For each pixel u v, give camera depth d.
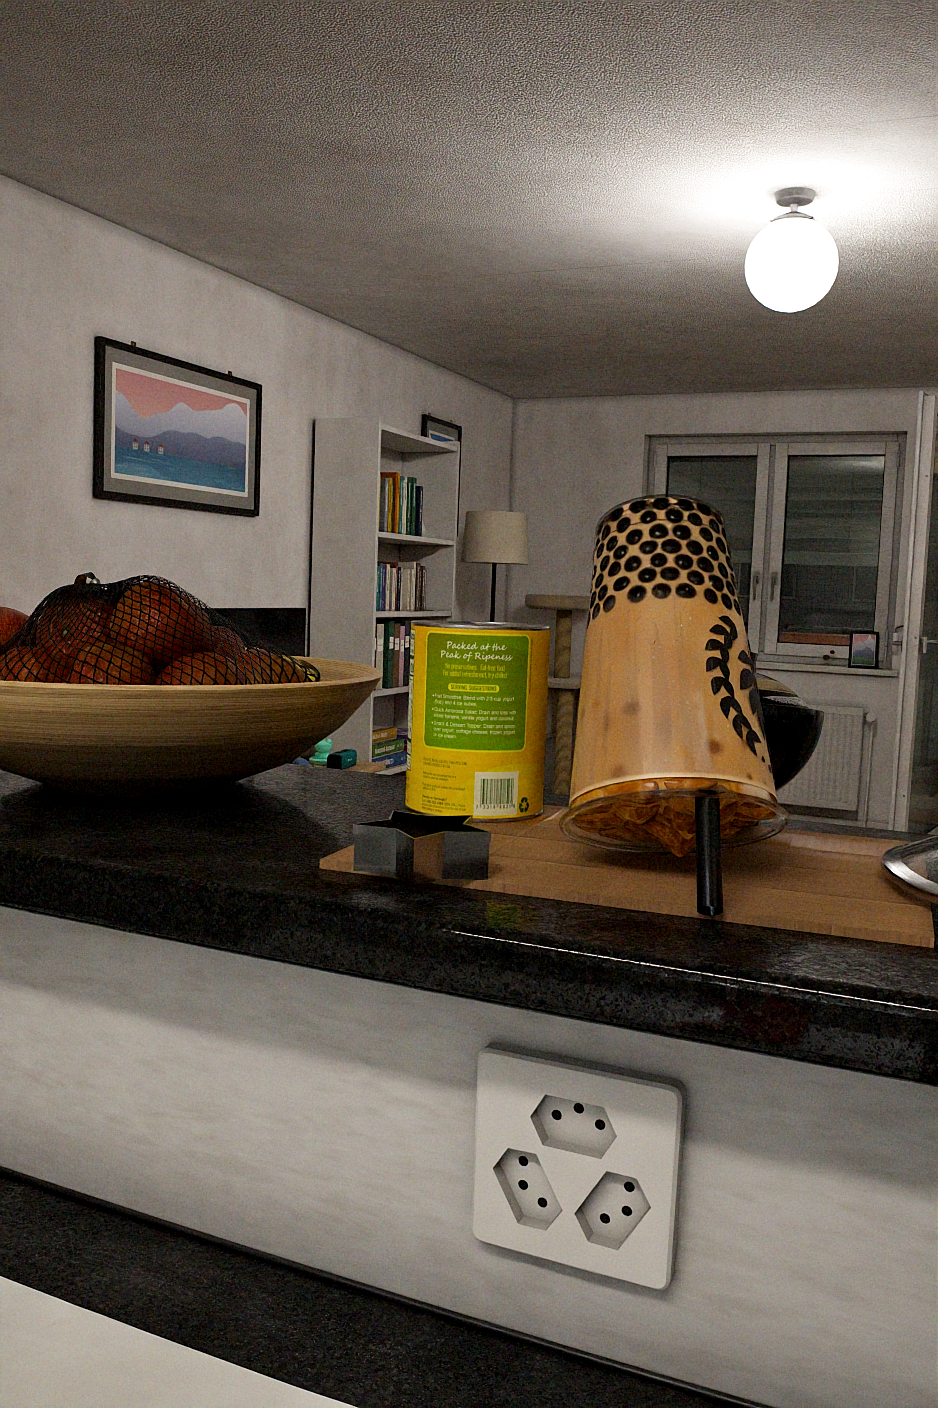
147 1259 0.545
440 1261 0.513
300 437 4.715
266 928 0.465
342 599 4.783
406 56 2.402
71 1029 0.592
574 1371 0.477
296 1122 0.539
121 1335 0.487
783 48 2.295
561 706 6.281
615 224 3.474
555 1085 0.474
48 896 0.512
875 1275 0.435
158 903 0.487
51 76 2.544
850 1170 0.436
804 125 2.673
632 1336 0.478
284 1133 0.542
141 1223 0.576
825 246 3.048
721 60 2.362
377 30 2.290
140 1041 0.574
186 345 4.003
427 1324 0.505
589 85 2.511
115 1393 0.451
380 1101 0.519
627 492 6.549
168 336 3.911
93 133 2.877
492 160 2.986
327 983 0.526
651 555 0.508
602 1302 0.482
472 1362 0.480
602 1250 0.471
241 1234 0.557
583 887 0.475
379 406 5.303
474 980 0.428
